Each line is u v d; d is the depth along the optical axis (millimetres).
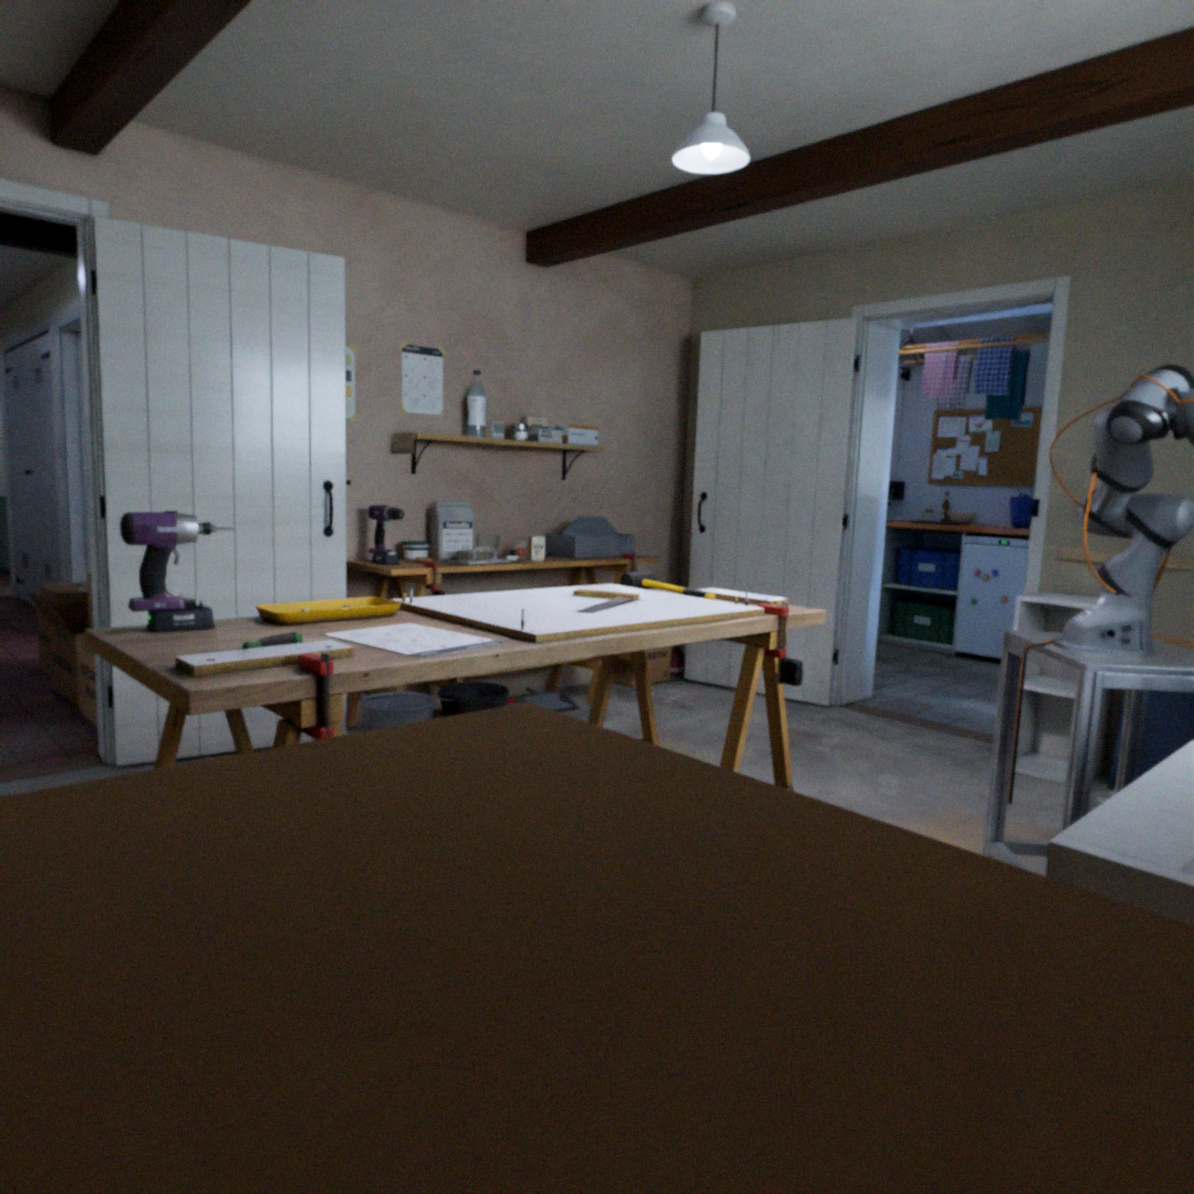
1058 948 228
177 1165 147
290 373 3366
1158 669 1954
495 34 2384
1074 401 3613
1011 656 2404
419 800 317
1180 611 3381
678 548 5264
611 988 203
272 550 3415
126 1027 183
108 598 3189
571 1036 185
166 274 3099
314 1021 187
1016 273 3750
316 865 261
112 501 3101
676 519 5221
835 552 4404
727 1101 167
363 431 3799
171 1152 150
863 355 4320
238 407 3282
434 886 251
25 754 3354
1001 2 2145
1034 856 2726
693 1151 154
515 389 4316
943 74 2522
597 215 3863
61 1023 183
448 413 4075
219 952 212
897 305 4145
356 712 3833
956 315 4125
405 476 3964
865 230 4044
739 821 308
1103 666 1962
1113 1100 171
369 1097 165
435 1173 147
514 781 340
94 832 279
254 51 2528
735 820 308
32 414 6329
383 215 3742
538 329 4366
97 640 1595
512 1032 185
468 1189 144
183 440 3197
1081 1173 152
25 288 6053
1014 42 2331
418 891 247
